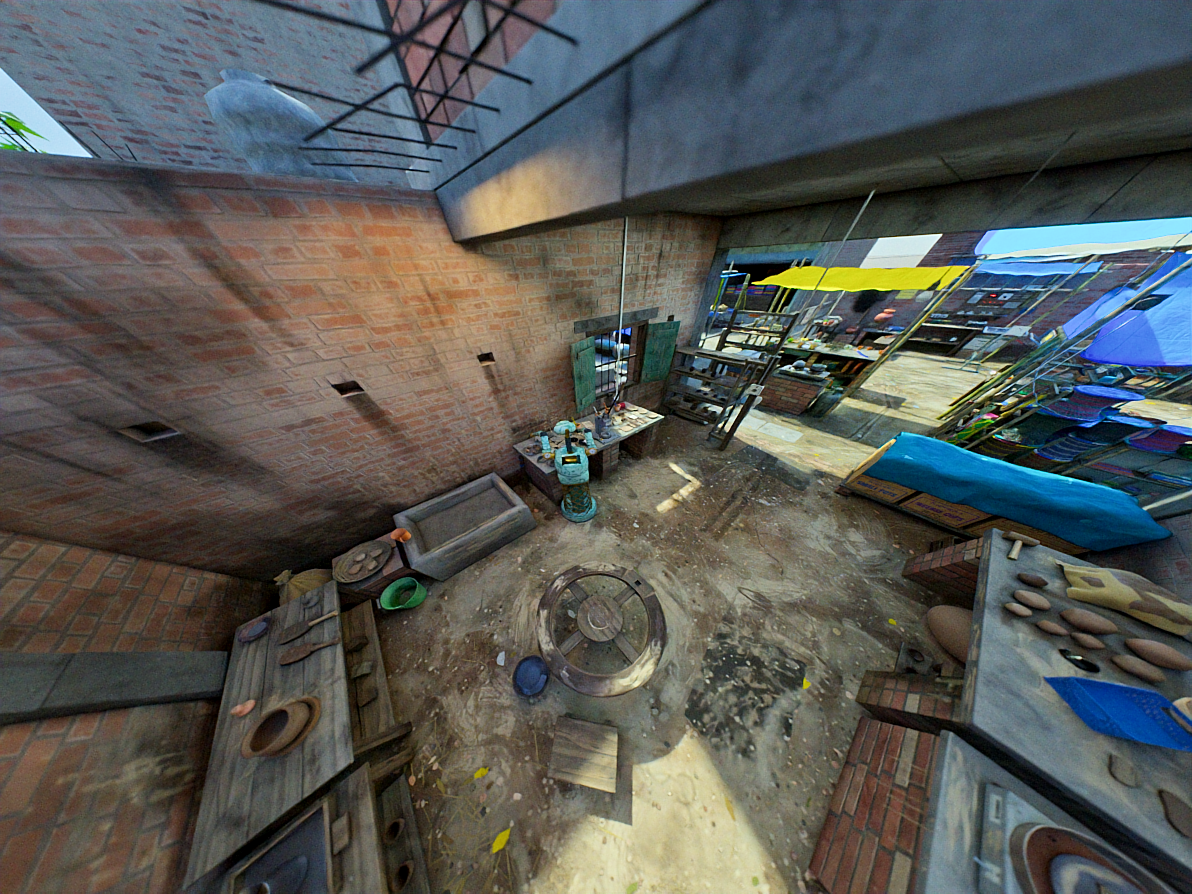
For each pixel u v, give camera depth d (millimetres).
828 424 4052
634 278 2317
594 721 1521
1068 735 996
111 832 897
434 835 1235
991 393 2773
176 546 1530
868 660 1700
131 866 887
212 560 1691
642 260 2245
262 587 1956
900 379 5347
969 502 2150
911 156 438
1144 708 1034
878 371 5747
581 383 2542
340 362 1459
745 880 1117
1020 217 1533
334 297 1290
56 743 919
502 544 2461
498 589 2168
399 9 863
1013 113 310
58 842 817
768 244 2395
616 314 2445
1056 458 2786
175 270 995
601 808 1278
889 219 1857
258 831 978
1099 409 2456
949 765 1030
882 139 366
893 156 434
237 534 1685
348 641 1698
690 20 425
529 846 1202
